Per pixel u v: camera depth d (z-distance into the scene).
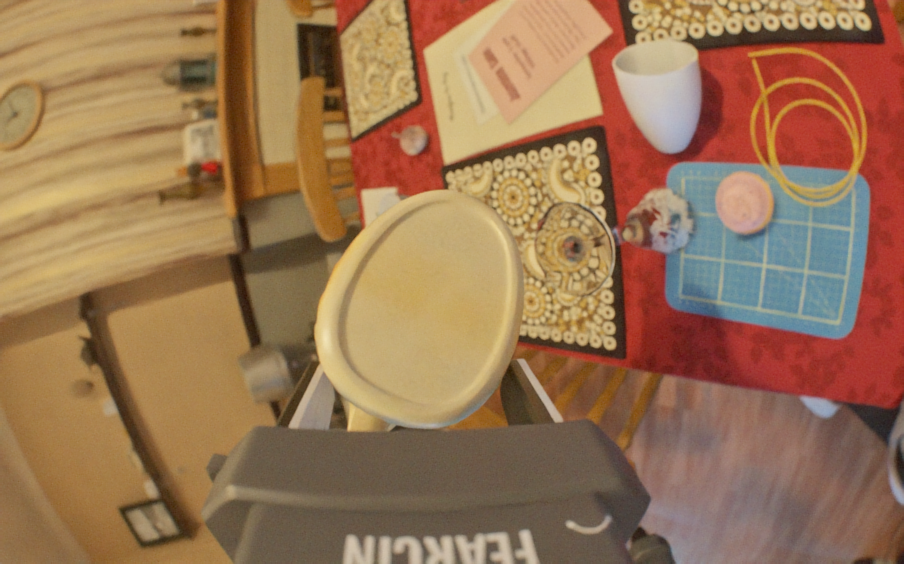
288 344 1.811
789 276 0.303
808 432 0.804
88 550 0.864
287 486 0.067
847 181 0.230
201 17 1.042
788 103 0.260
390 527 0.064
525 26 0.454
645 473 1.321
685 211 0.365
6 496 0.470
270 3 1.228
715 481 1.084
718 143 0.332
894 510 0.493
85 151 0.820
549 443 0.087
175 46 0.998
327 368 0.124
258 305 1.697
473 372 0.136
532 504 0.071
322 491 0.068
